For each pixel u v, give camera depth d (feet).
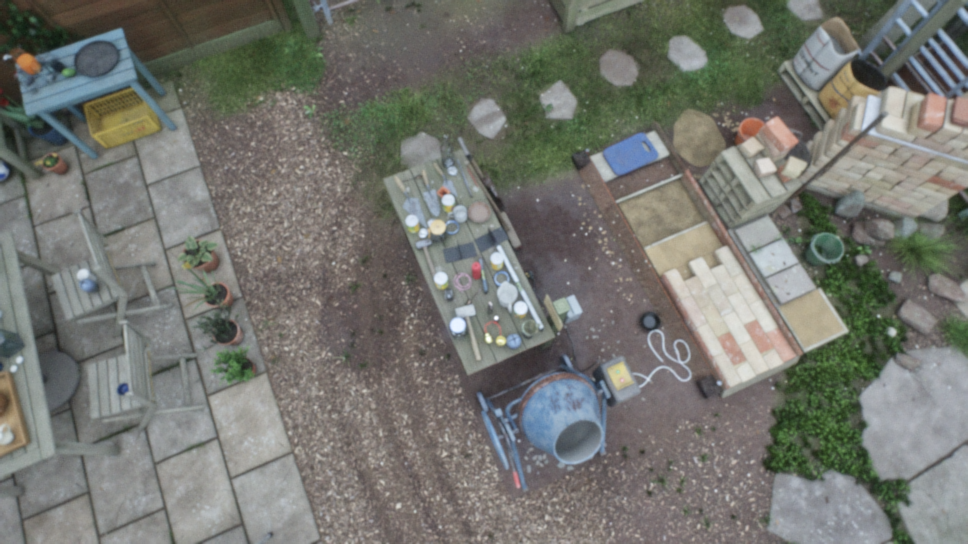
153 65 15.883
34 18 13.312
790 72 15.770
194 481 12.767
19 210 14.881
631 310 14.004
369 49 16.474
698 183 15.089
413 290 14.183
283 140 15.515
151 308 13.622
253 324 13.946
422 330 13.873
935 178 13.135
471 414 13.226
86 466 12.880
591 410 9.818
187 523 12.500
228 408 13.276
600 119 15.726
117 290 12.155
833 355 13.596
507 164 15.294
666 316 13.815
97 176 15.193
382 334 13.833
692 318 13.581
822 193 14.977
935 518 12.493
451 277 11.566
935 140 12.169
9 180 15.156
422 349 13.732
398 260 14.415
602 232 14.637
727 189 14.019
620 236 14.495
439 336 13.821
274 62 16.240
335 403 13.300
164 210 14.867
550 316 11.278
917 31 13.410
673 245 14.403
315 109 15.815
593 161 15.100
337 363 13.600
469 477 12.822
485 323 11.264
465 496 12.662
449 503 12.639
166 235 14.643
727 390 13.139
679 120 15.645
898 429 13.086
